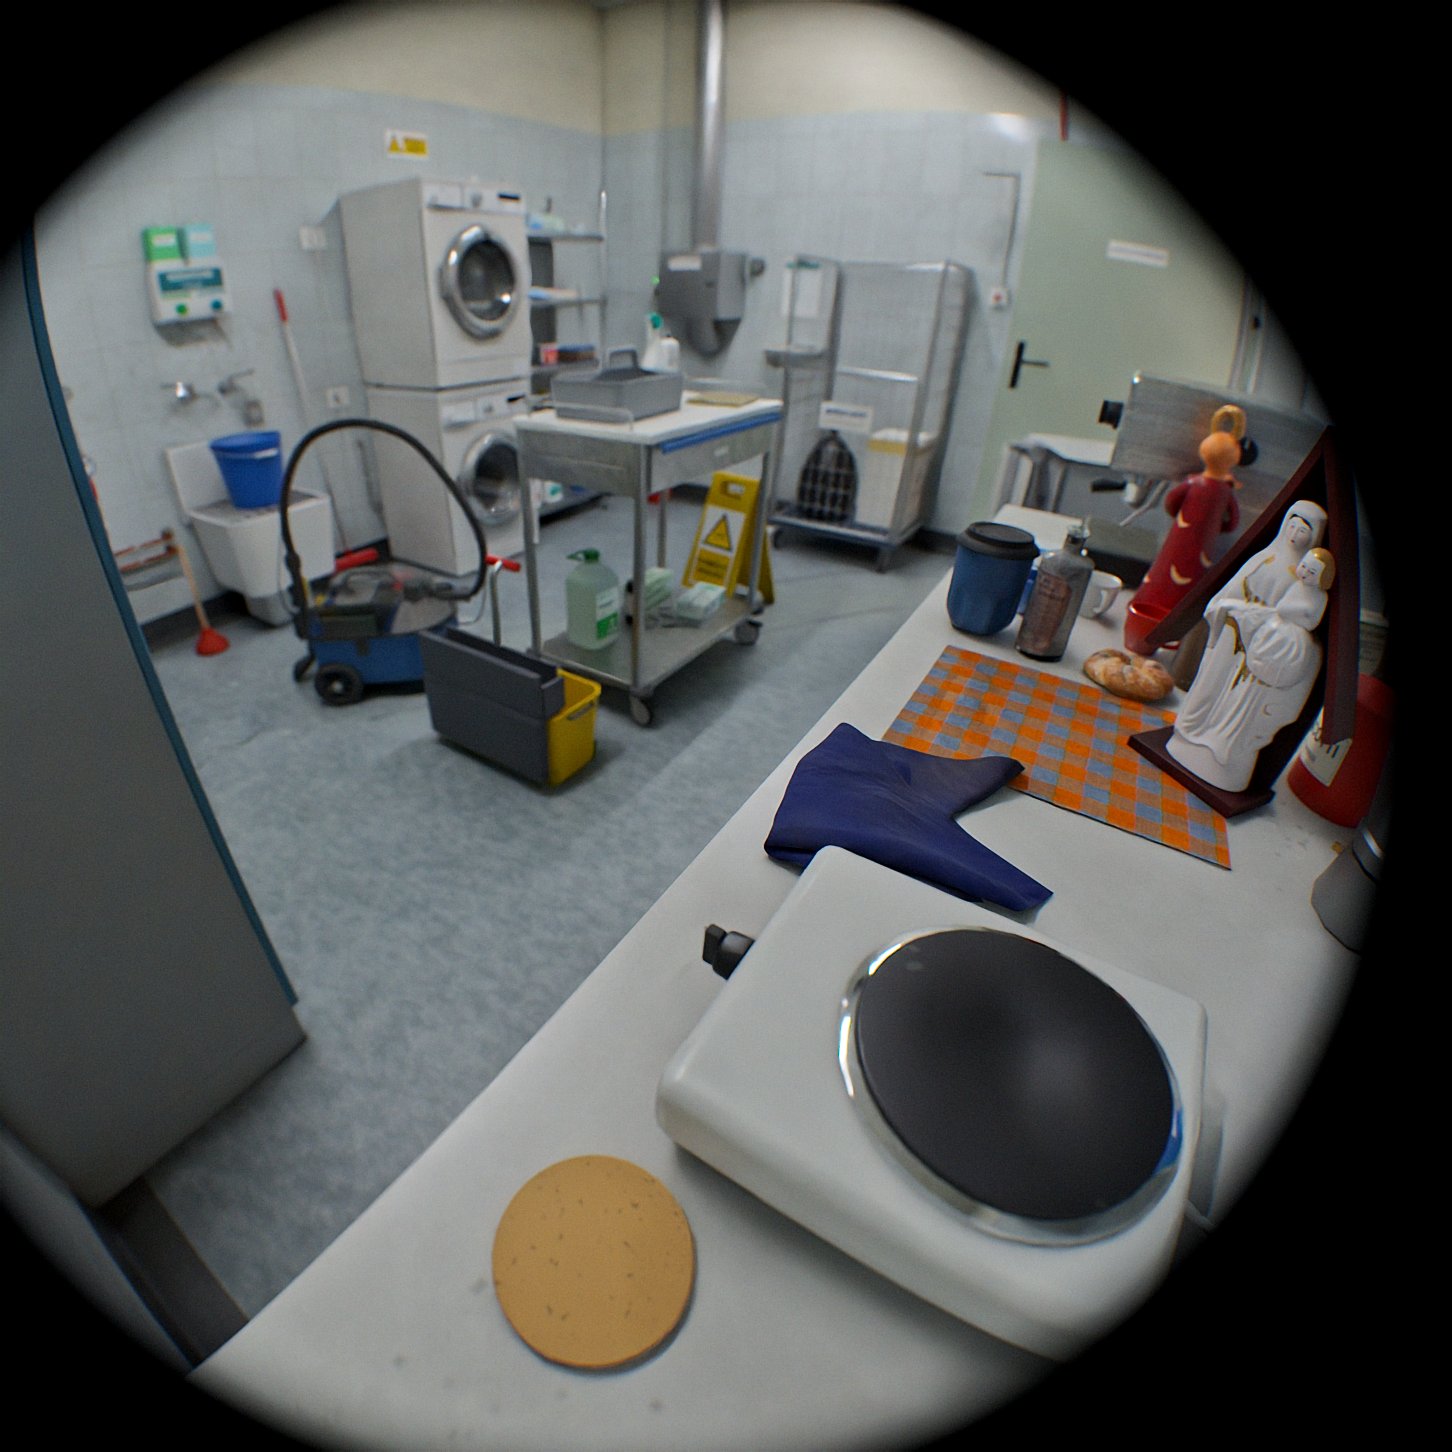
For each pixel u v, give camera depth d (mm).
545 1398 234
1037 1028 296
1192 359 2538
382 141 2792
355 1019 1357
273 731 2247
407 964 1475
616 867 1725
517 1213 292
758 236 3600
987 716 651
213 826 1008
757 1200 302
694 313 3733
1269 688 478
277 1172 1091
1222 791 528
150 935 967
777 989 331
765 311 3785
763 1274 274
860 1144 266
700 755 2133
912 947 338
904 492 3201
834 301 3539
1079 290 2688
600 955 1499
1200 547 775
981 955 333
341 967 1465
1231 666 507
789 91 3121
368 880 1685
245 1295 919
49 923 832
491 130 3205
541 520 4238
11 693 719
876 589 3292
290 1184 1076
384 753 2142
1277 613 463
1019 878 470
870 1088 277
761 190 3466
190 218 2315
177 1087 1083
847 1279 271
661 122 3574
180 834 962
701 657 2689
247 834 1821
